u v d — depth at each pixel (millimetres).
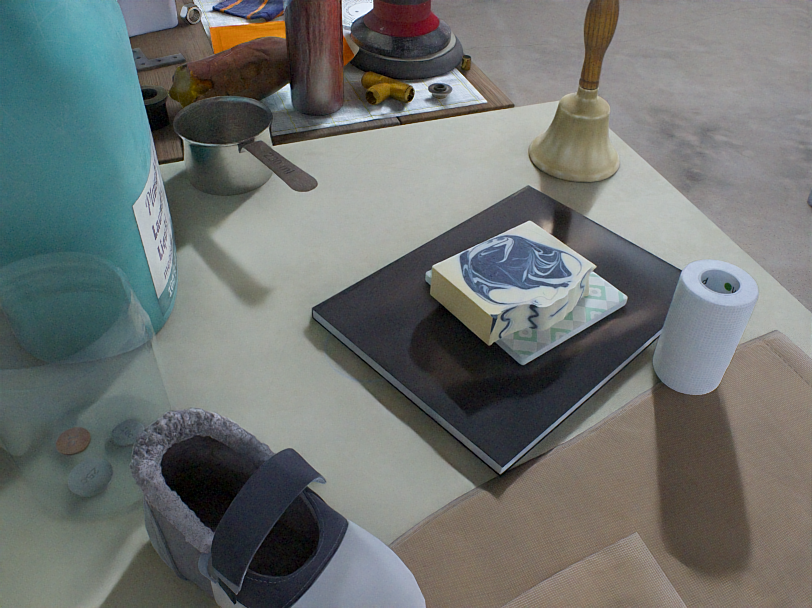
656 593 347
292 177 522
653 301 496
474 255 475
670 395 444
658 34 3147
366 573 314
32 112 336
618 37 3104
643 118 2577
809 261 2006
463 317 458
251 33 935
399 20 843
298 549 352
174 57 877
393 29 845
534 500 387
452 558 361
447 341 461
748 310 401
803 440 419
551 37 3075
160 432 328
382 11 844
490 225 554
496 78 2767
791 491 394
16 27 332
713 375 432
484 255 475
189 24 957
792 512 384
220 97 606
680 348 427
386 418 427
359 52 864
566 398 429
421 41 849
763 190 2262
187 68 747
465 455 409
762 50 3070
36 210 367
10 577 347
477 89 846
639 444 416
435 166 629
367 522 376
